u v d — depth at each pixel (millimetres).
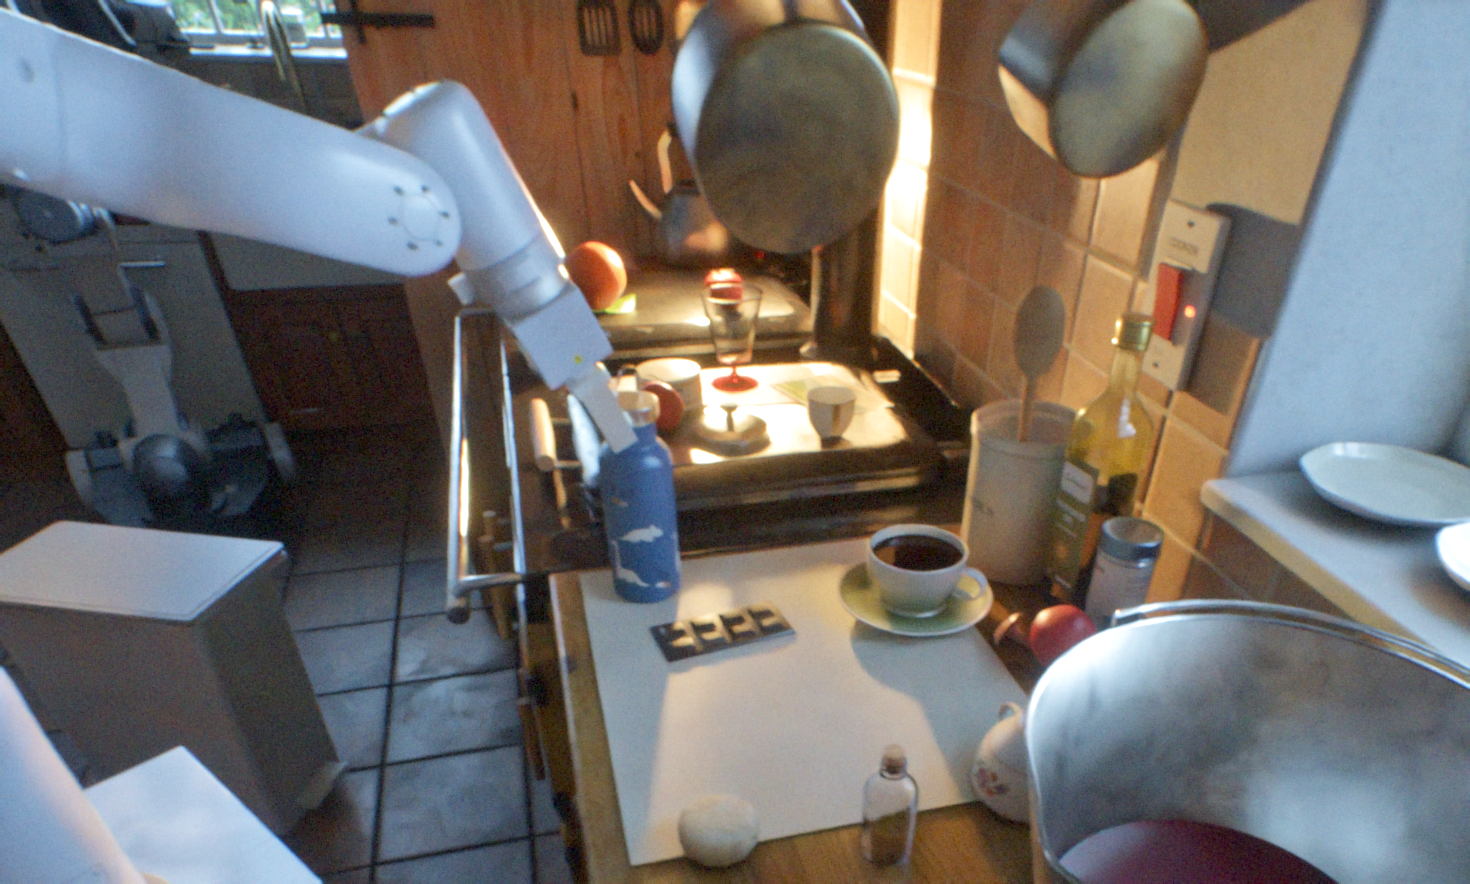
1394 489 819
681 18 1901
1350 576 715
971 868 708
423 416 3327
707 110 647
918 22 1285
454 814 1993
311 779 1991
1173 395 896
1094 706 645
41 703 2244
